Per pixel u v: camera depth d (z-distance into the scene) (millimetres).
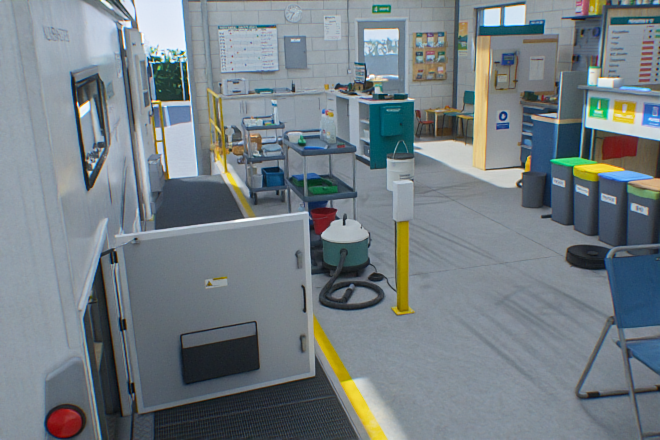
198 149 10453
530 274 4553
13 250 1656
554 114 6409
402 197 3754
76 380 1758
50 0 1886
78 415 1774
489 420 2828
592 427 2754
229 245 2880
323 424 2855
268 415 2919
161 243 2766
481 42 7922
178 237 2786
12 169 1604
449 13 11106
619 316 2587
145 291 2795
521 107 8090
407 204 3775
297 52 10478
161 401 2957
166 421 2900
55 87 1813
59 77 1904
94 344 2598
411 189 3756
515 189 7118
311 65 10692
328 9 10522
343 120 10013
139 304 2800
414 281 4489
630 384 2533
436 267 4752
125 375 2896
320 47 10651
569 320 3797
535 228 5644
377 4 10719
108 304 2775
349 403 2995
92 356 2591
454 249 5147
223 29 10140
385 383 3161
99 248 2330
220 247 2867
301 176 5289
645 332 3614
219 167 8965
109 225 2907
